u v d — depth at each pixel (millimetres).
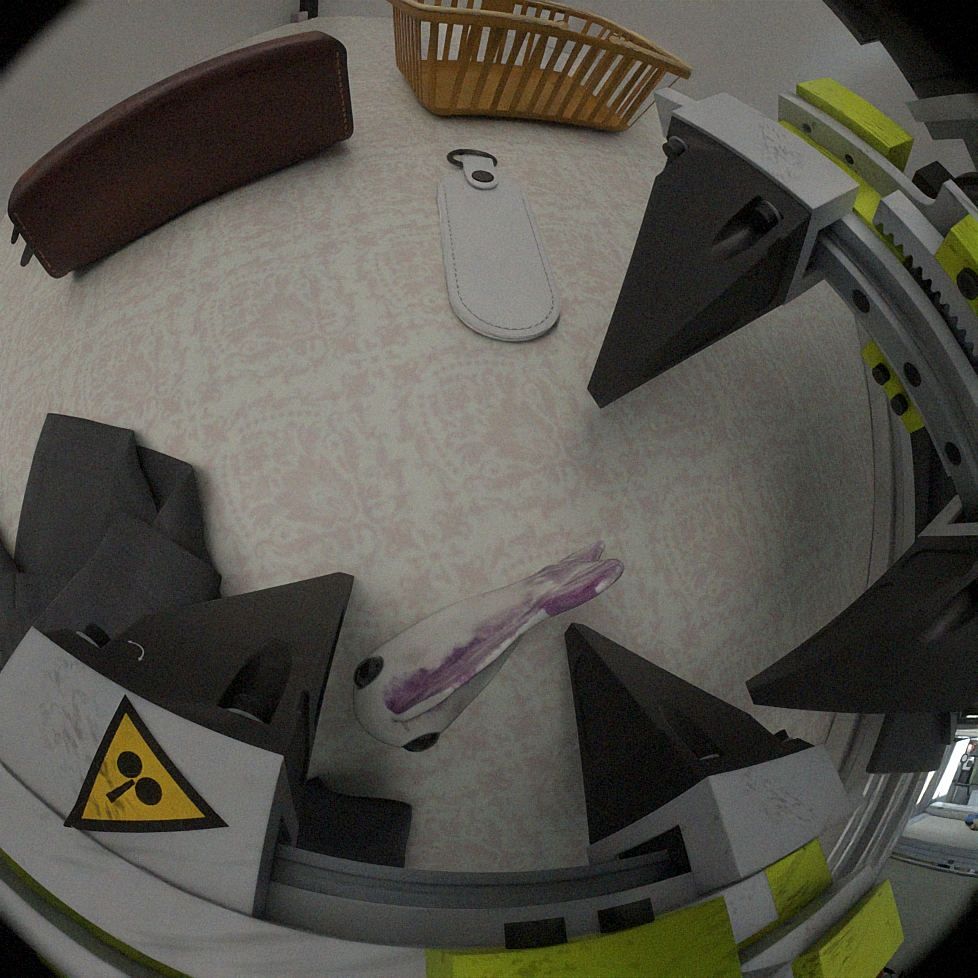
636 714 70
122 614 76
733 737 60
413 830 93
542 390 130
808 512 148
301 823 73
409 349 124
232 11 123
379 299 127
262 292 119
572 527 122
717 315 70
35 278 95
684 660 121
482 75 126
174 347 109
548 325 130
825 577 143
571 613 117
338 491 111
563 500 124
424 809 95
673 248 67
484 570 115
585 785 75
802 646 64
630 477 130
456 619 99
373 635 105
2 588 61
